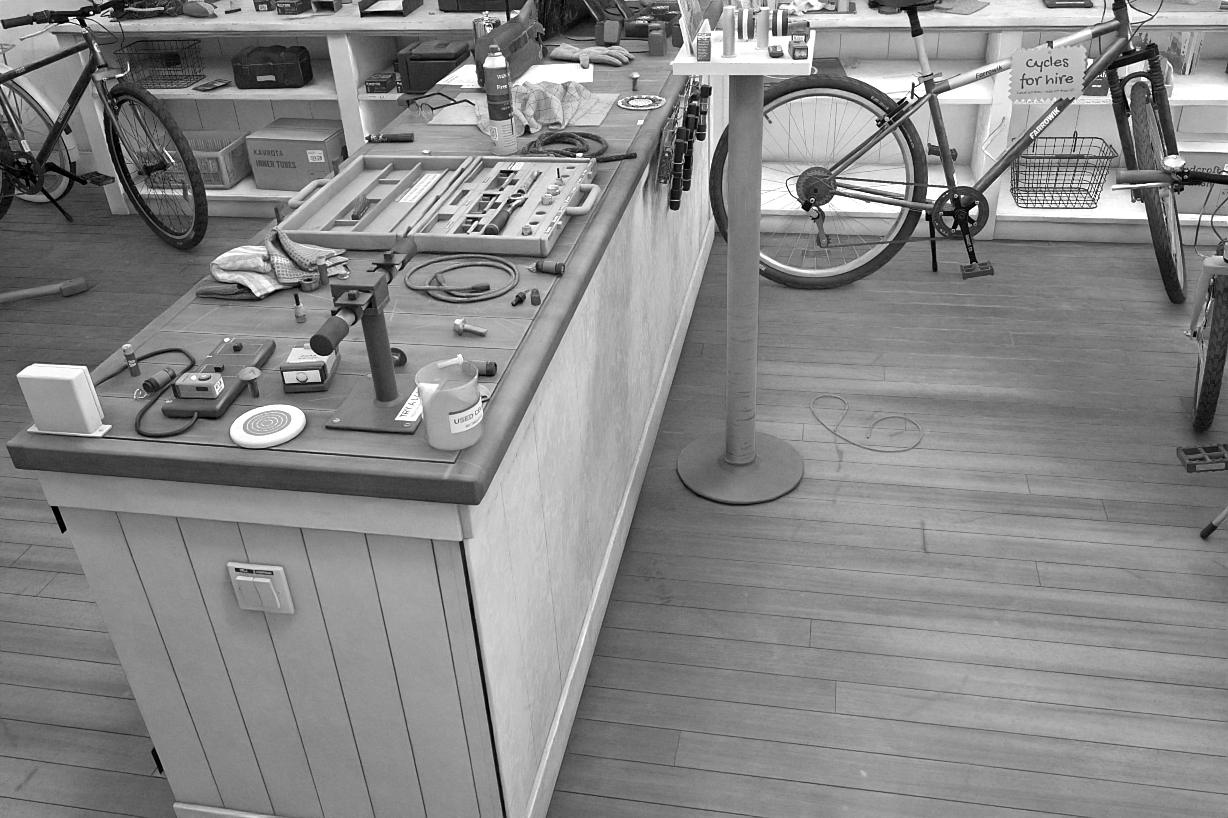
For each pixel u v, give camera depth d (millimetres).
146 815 2014
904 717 2126
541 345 1658
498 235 1983
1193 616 2325
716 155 3641
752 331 2625
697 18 2337
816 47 4346
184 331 1757
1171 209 3455
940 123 3469
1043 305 3591
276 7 4374
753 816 1950
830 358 3357
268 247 1871
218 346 1662
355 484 1403
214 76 4599
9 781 2098
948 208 3552
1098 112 4273
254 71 4334
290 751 1770
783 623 2367
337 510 1445
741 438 2783
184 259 4282
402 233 1974
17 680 2332
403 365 1624
